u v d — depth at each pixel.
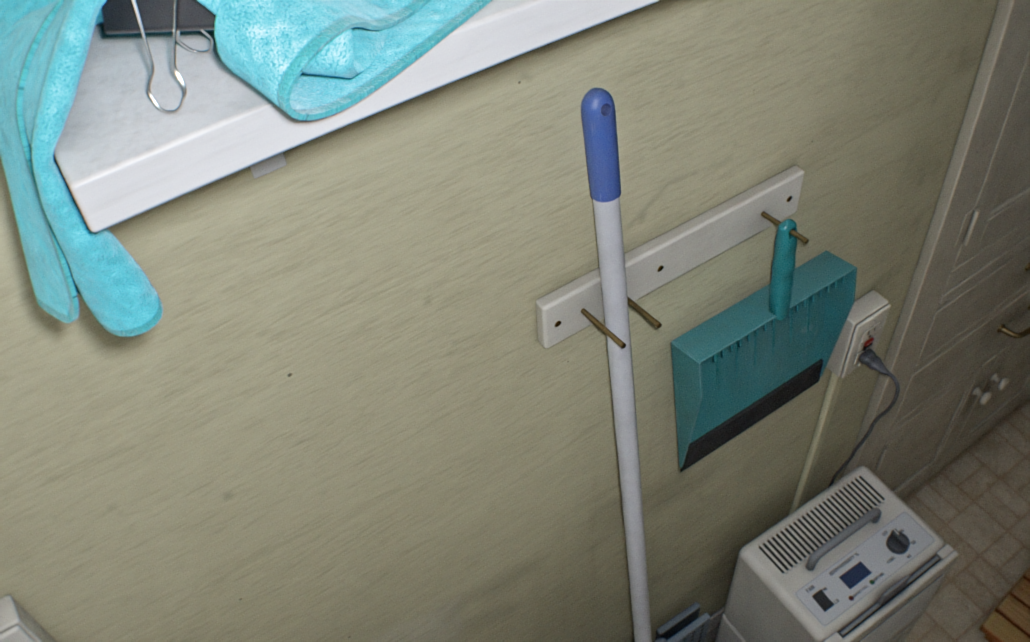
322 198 0.668
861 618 1.443
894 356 1.502
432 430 0.915
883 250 1.271
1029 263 1.630
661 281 0.960
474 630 1.247
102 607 0.791
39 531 0.697
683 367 1.035
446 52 0.358
